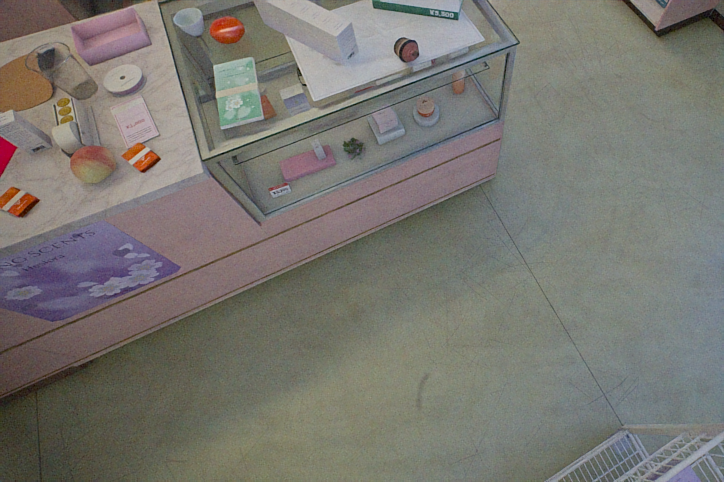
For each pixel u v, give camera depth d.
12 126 1.022
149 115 1.159
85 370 1.691
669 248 2.004
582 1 2.780
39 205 1.035
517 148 2.237
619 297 1.889
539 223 2.043
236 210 1.341
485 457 1.595
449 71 1.297
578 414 1.671
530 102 2.381
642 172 2.192
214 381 1.687
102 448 1.573
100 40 1.284
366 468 1.569
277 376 1.702
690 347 1.800
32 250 1.083
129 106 1.170
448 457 1.592
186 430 1.607
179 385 1.677
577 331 1.817
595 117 2.346
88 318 1.422
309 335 1.777
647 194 2.133
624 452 1.616
